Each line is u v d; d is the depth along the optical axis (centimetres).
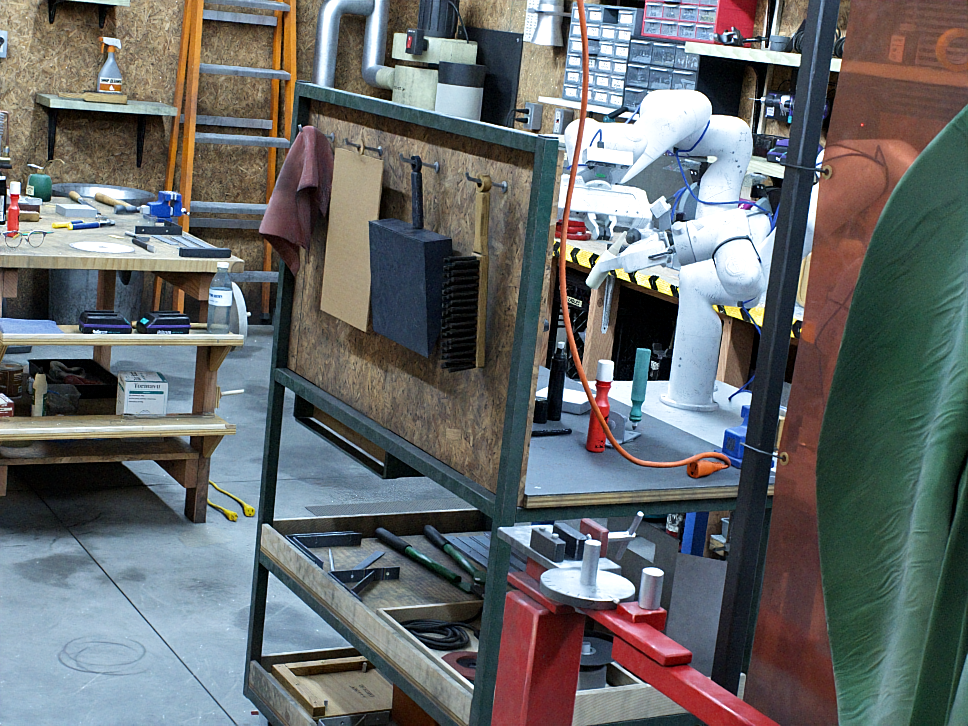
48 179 561.0
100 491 522.6
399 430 292.8
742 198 552.3
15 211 479.4
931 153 143.2
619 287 551.7
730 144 344.7
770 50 577.0
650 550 524.8
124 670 390.3
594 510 265.2
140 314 778.9
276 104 781.0
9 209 479.4
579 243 559.7
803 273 471.2
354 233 298.5
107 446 492.5
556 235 568.9
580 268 573.2
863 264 144.8
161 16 752.0
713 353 352.0
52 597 430.5
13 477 526.9
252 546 486.9
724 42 577.1
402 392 291.8
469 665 287.9
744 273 291.0
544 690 204.5
